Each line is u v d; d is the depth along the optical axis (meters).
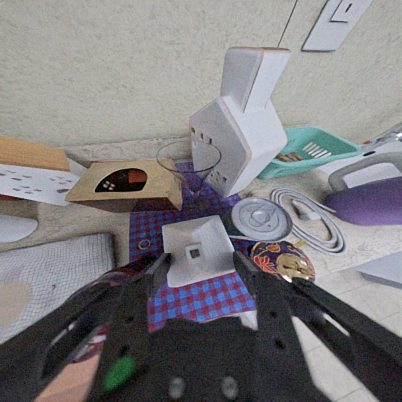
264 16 0.124
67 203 0.212
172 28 0.119
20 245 0.175
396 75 0.219
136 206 0.167
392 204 0.148
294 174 0.281
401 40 0.169
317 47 0.154
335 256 0.174
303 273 0.096
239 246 0.178
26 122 0.168
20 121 0.165
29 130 0.178
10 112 0.154
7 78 0.127
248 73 0.077
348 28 0.143
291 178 0.272
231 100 0.096
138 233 0.188
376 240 0.189
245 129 0.101
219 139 0.122
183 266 0.084
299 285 0.054
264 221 0.107
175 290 0.146
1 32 0.102
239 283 0.151
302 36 0.144
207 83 0.169
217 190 0.228
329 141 0.246
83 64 0.129
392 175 0.478
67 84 0.141
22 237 0.179
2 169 0.128
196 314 0.132
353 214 0.187
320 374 0.593
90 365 0.597
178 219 0.204
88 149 0.217
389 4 0.134
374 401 0.551
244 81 0.081
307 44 0.149
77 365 0.596
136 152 0.248
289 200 0.234
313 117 0.275
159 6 0.106
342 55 0.171
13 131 0.175
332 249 0.175
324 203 0.230
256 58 0.070
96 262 0.150
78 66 0.129
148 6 0.105
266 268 0.115
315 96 0.225
